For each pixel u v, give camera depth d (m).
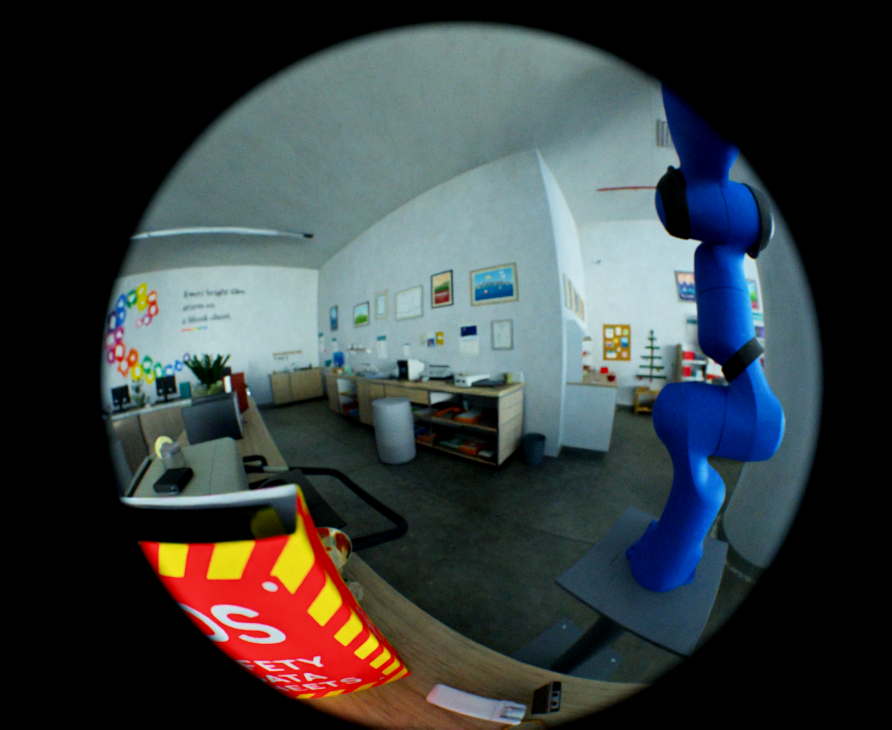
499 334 2.832
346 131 1.435
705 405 0.203
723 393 0.186
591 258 4.124
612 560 0.322
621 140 1.367
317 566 0.077
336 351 5.590
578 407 2.562
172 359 2.657
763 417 0.117
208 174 0.846
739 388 0.159
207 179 0.912
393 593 0.266
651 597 0.192
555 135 1.662
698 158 0.079
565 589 0.289
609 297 4.076
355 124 1.361
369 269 4.325
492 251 2.706
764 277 0.435
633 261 3.581
